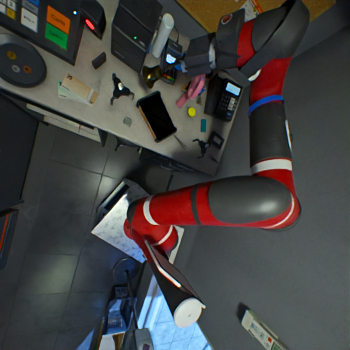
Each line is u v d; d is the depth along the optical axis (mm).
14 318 1312
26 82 529
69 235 1359
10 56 501
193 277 918
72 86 586
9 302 1274
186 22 676
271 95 398
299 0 265
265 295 549
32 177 1175
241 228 707
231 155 888
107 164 1371
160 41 599
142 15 516
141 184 1535
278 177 330
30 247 1258
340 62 523
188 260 1003
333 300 403
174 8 638
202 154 831
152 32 538
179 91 757
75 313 1519
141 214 446
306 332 433
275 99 389
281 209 216
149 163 1526
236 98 834
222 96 801
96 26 493
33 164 1162
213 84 765
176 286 379
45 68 534
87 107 618
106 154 1352
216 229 847
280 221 241
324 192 475
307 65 622
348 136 457
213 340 691
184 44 723
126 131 695
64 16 494
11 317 1301
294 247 508
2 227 1027
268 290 545
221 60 368
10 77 511
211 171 934
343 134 469
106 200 1297
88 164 1311
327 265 429
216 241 825
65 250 1370
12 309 1293
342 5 491
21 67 518
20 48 508
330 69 544
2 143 789
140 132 720
